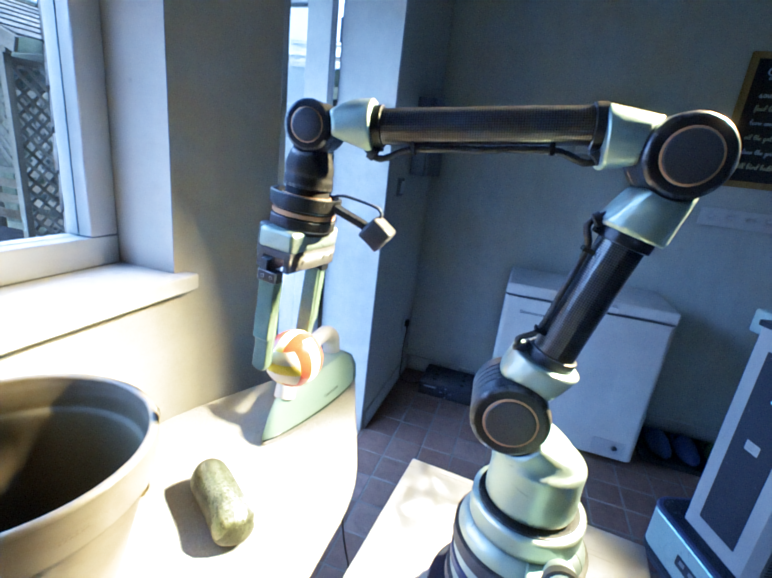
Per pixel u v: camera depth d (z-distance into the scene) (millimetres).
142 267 811
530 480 397
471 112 353
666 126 309
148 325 763
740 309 2247
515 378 391
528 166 2399
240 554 535
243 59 855
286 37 973
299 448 734
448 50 2370
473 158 2483
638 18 2074
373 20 1687
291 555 541
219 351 972
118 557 419
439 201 2609
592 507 1893
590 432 2173
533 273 2354
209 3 747
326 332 867
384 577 553
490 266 2610
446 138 364
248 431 762
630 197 337
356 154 1849
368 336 2060
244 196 945
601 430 2152
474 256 2626
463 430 2333
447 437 2259
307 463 702
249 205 969
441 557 538
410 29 1730
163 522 566
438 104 2032
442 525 642
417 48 1861
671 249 2278
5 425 469
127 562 509
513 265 2565
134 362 751
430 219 2656
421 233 2645
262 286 410
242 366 1073
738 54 1989
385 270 2077
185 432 741
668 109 2128
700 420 2449
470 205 2556
